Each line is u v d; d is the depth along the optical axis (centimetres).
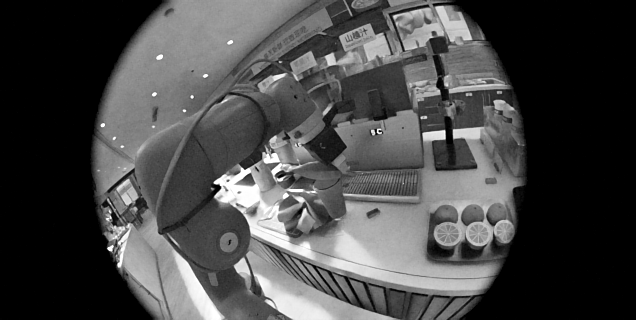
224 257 14.0
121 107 176.3
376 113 43.8
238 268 64.3
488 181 34.9
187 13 109.5
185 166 12.3
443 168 51.1
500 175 33.8
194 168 13.0
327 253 44.1
